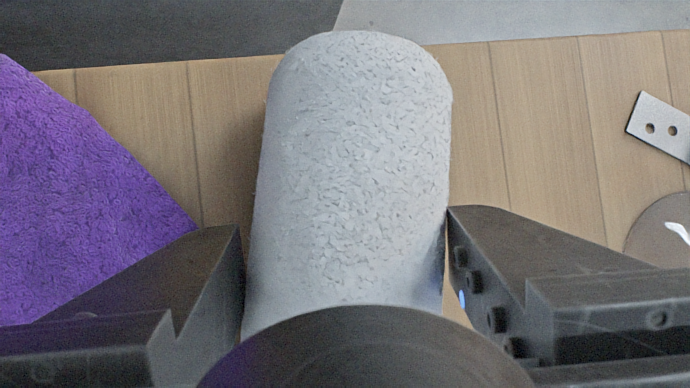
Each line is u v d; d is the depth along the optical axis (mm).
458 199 216
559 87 226
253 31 725
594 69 229
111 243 178
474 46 221
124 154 189
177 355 99
